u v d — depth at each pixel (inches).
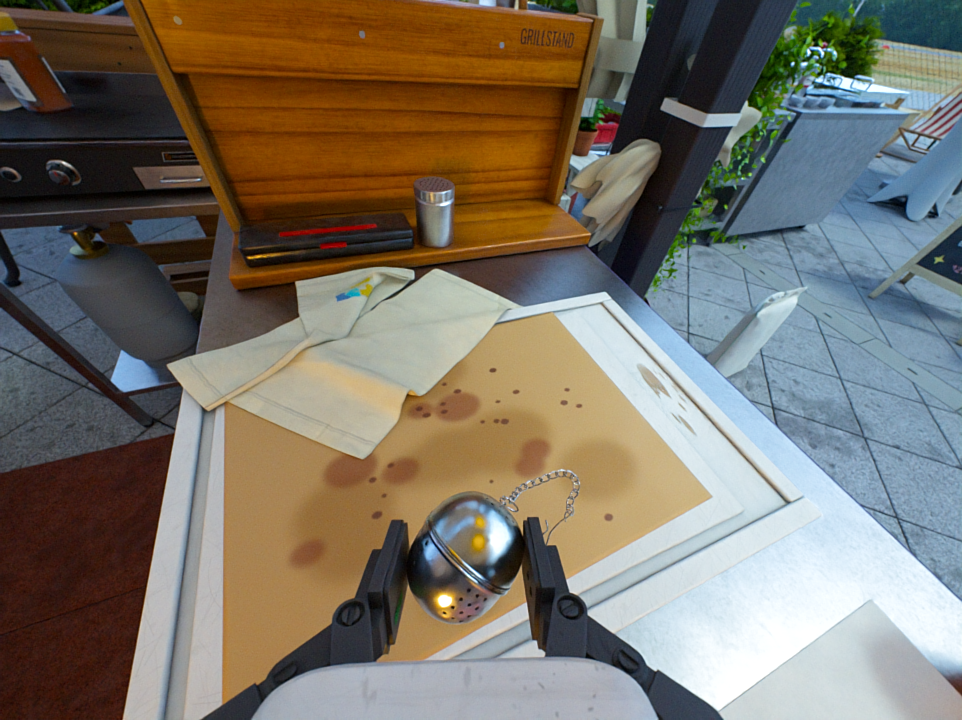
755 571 13.69
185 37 17.45
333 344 17.62
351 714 3.23
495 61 22.91
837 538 14.88
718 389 20.04
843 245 119.22
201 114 20.54
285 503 12.57
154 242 58.72
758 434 18.17
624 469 14.76
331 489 13.05
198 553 11.52
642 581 12.04
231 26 17.75
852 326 87.37
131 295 41.32
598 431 15.91
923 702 11.46
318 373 16.19
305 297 21.81
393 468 13.82
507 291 24.39
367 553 11.76
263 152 22.86
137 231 85.36
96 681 34.11
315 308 20.52
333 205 26.69
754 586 13.33
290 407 15.11
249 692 4.13
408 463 14.02
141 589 39.18
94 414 52.73
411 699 3.33
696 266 99.96
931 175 135.67
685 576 12.23
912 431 66.04
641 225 34.24
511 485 13.82
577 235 28.80
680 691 4.15
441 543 5.70
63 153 30.39
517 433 15.43
